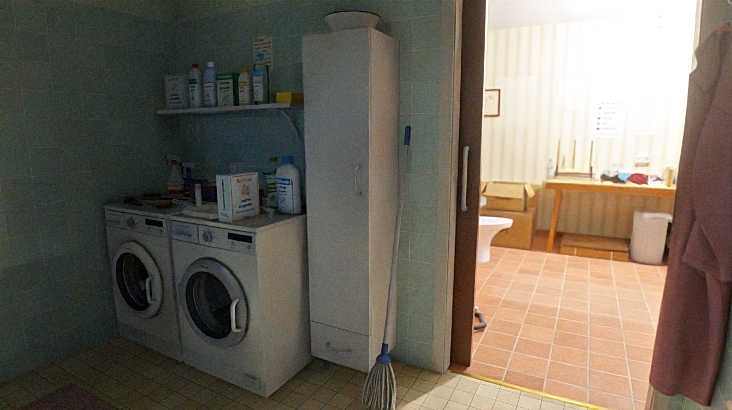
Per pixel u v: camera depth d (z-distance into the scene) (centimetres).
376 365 186.8
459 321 217.0
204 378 208.7
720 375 123.6
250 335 189.1
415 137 200.8
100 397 190.8
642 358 222.9
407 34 194.5
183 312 211.9
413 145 202.0
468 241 207.9
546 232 495.1
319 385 203.9
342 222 190.7
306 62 186.7
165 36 266.9
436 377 210.2
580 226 476.2
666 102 416.3
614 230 459.2
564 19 437.4
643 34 416.5
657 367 133.1
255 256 179.3
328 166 189.6
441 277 204.3
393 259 192.5
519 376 209.7
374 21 185.0
